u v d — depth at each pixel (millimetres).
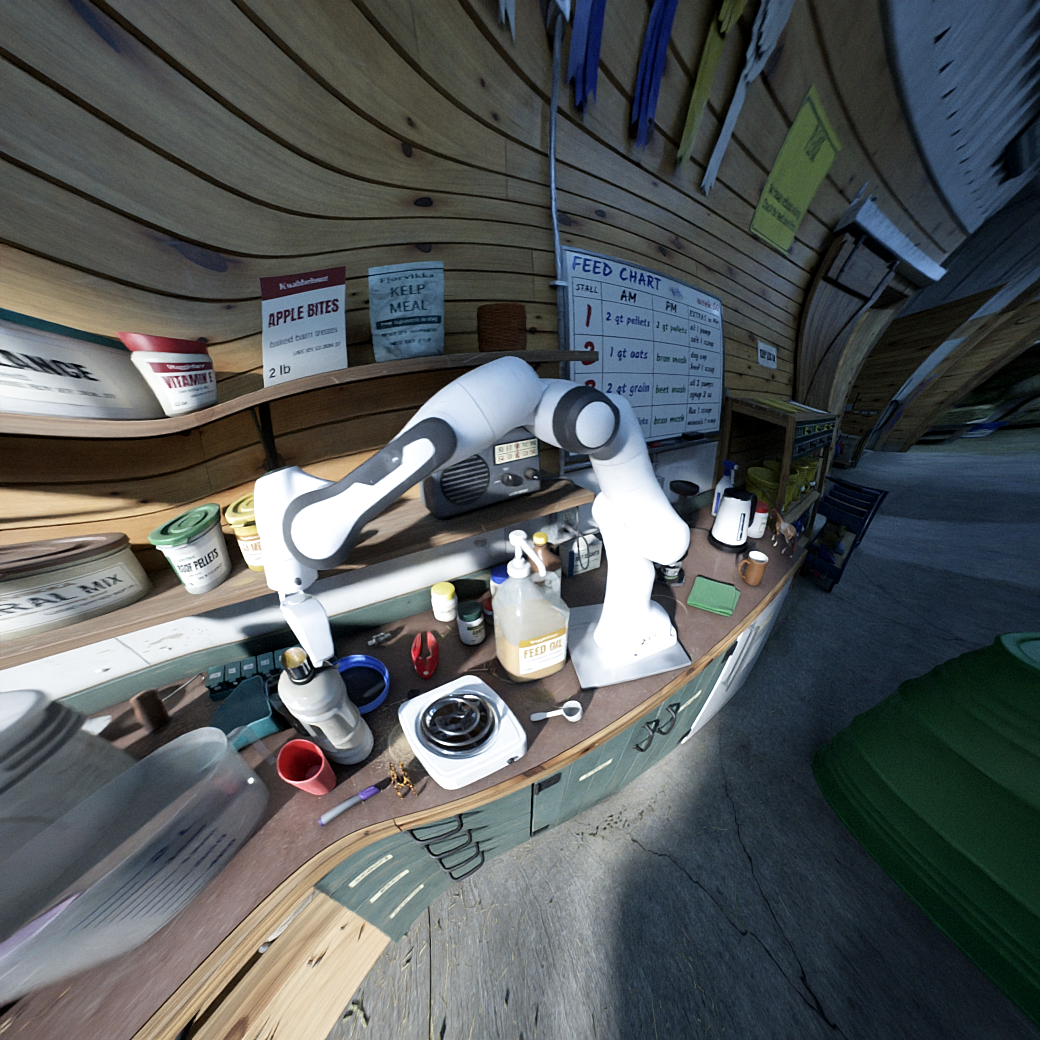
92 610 471
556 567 1043
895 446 6749
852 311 2058
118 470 526
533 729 698
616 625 849
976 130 1770
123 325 474
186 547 491
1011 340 5841
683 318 1164
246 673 705
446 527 781
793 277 1543
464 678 772
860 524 1813
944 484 4345
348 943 769
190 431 570
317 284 501
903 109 1401
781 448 2103
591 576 1200
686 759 1300
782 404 1507
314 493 402
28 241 438
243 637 799
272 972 574
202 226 475
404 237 652
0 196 429
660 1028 740
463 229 708
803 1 937
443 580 1078
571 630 961
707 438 1431
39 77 426
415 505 895
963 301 4345
